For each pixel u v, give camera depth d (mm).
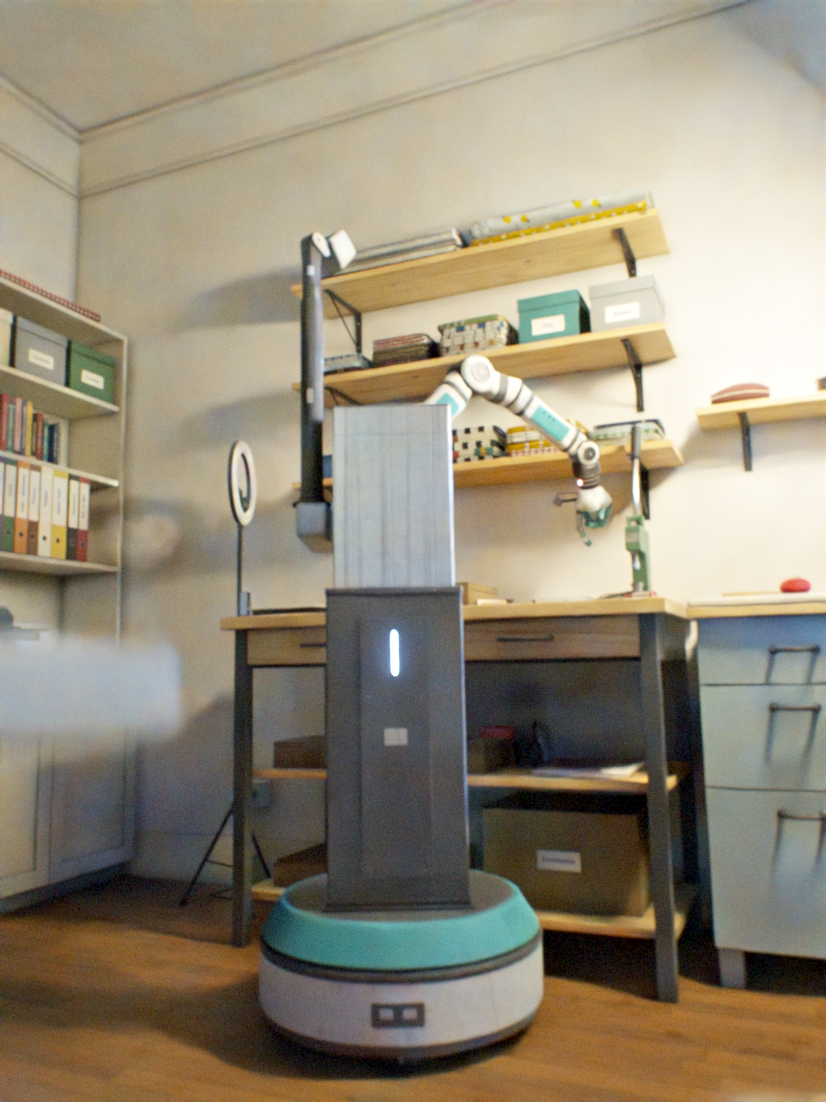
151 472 3514
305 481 2002
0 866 2763
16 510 3012
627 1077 1620
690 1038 1783
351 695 1862
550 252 2759
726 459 2643
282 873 2505
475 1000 1677
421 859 1815
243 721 2496
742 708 2091
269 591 3230
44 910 2837
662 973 1981
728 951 2065
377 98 3255
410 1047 1639
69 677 270
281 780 3118
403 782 1835
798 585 2088
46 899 2970
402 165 3215
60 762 3002
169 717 311
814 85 2668
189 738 3294
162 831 3294
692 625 2627
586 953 2317
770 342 2632
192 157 3590
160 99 3461
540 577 2829
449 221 3111
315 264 2082
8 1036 1855
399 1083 1613
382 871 1812
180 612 3378
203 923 2658
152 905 2873
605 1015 1907
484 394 2320
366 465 1945
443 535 1923
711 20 2819
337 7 2996
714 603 2117
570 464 2642
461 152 3124
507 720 2818
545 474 2775
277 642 2487
